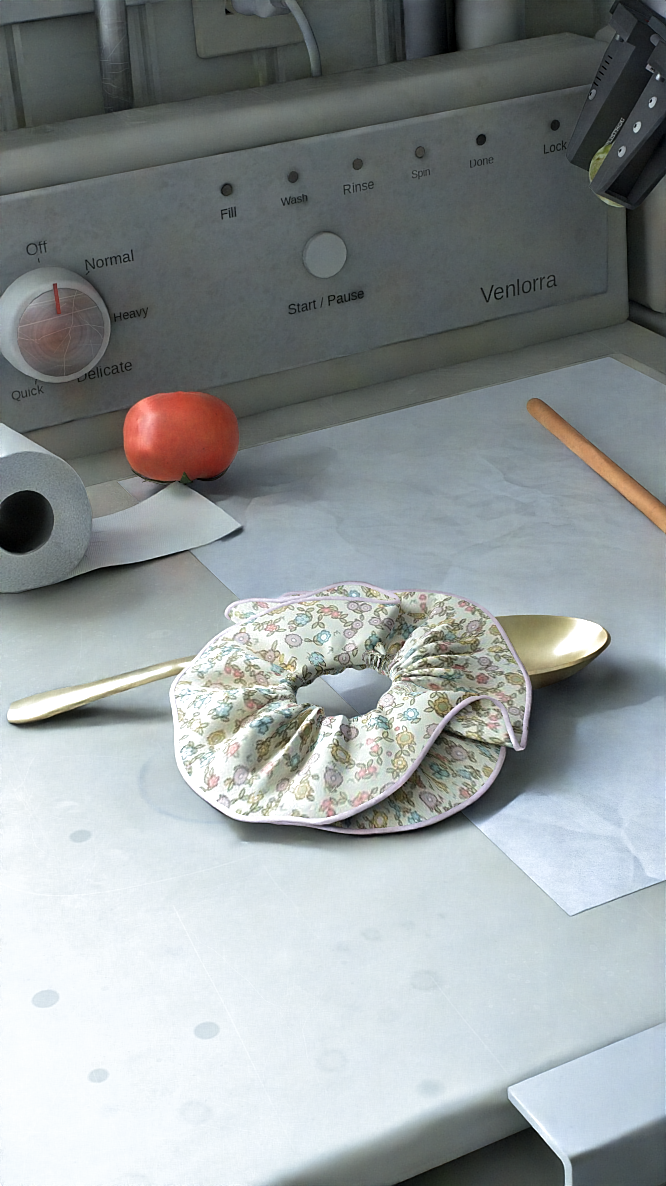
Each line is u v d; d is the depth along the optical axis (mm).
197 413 908
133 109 1048
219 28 1112
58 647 804
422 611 742
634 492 882
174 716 702
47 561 840
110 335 1027
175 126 1015
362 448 972
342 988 592
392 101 1063
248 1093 552
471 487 920
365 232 1073
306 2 1137
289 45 1142
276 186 1037
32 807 695
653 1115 528
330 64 1159
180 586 847
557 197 1122
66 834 678
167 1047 573
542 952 601
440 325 1120
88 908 638
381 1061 561
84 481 1020
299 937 616
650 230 1173
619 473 899
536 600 812
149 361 1044
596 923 612
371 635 717
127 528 904
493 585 827
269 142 1038
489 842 656
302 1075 558
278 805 666
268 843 664
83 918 633
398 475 939
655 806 668
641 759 696
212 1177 523
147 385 1049
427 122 1064
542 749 706
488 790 684
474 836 660
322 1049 567
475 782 675
